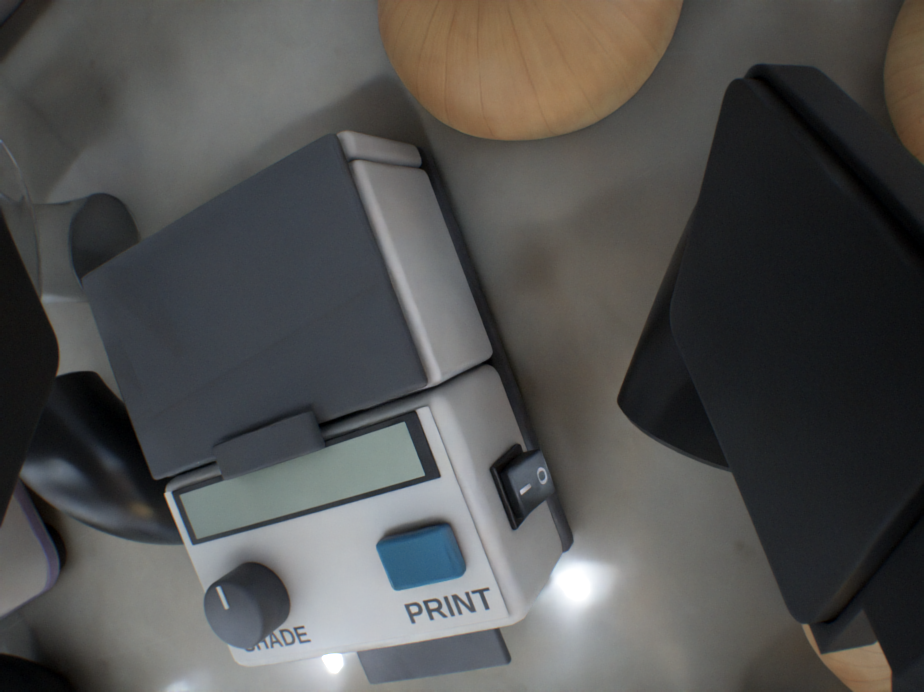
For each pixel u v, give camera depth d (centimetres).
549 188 24.7
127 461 26.1
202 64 28.7
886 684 18.4
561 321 25.3
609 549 26.0
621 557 25.9
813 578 5.2
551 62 18.3
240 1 27.7
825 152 5.0
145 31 29.5
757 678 24.9
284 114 27.8
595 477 25.8
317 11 26.6
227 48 28.2
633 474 25.3
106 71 30.6
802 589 5.4
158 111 29.9
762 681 24.8
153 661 35.5
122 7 29.8
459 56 18.9
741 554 24.4
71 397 25.5
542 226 25.0
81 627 37.2
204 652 34.0
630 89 19.5
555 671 27.6
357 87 26.5
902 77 16.9
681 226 23.4
